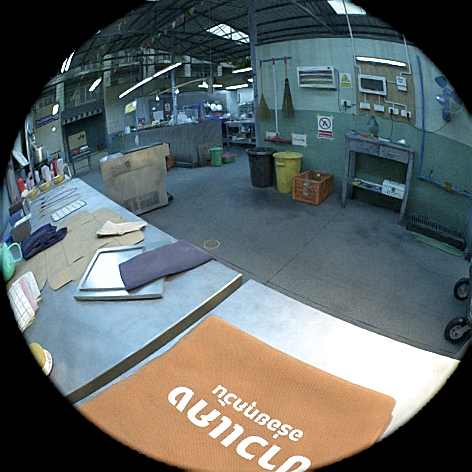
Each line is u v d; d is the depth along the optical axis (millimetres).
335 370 240
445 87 1131
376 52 1644
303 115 2731
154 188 2628
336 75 2158
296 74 2476
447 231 1774
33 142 2258
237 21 5293
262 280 1579
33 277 374
